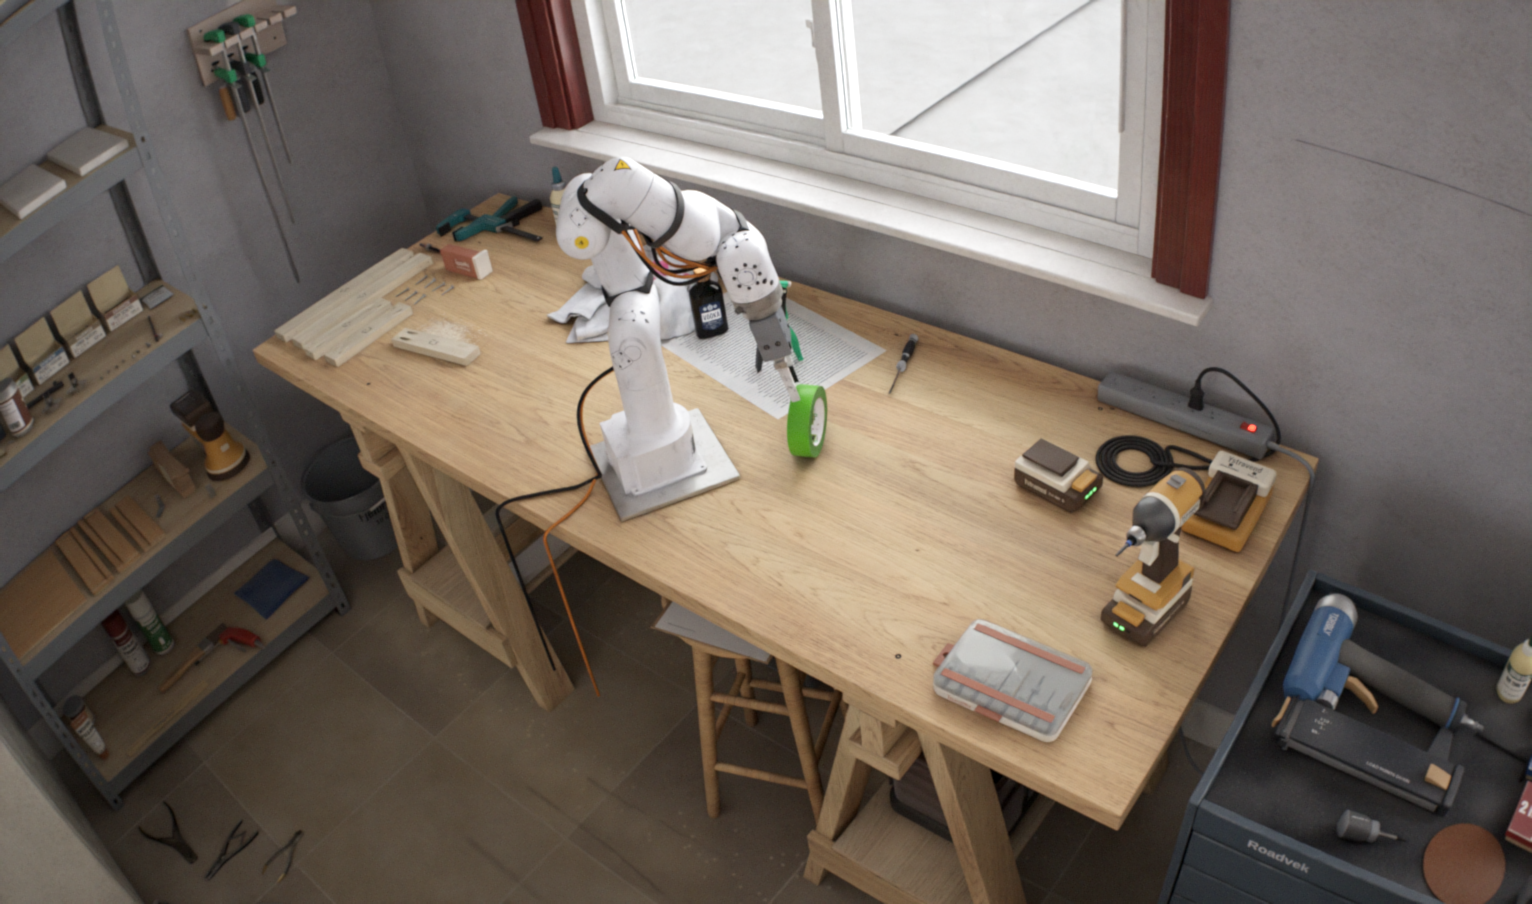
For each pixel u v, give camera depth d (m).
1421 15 1.267
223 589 2.922
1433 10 1.250
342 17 2.712
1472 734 1.276
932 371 2.026
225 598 2.893
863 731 1.596
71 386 2.164
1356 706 1.348
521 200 2.754
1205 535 1.624
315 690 2.730
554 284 2.412
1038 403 1.925
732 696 2.116
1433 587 1.754
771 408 1.993
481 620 2.527
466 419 2.071
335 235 2.942
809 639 1.583
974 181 2.007
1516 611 1.653
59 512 2.474
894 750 1.615
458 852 2.334
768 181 2.206
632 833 2.342
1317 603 1.438
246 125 2.490
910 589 1.634
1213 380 1.841
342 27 2.724
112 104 2.265
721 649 1.912
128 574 2.348
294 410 3.014
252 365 2.855
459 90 2.728
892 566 1.673
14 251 1.877
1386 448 1.682
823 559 1.699
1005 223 1.987
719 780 2.428
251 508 2.979
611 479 1.879
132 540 2.441
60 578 2.350
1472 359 1.495
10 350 2.188
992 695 1.433
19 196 1.949
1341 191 1.502
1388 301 1.545
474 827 2.383
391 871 2.303
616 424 1.867
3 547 2.345
